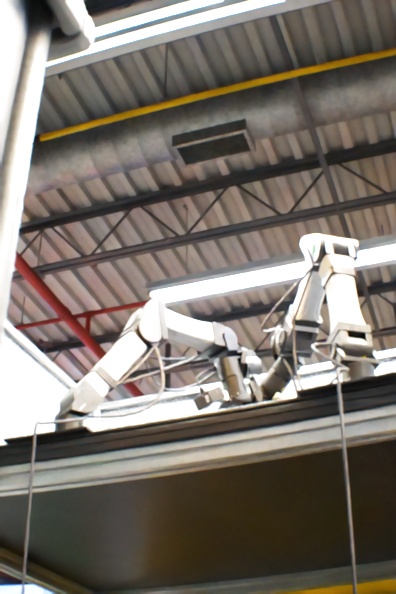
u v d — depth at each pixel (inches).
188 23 132.71
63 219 214.18
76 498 72.15
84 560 89.80
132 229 219.37
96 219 215.69
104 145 176.32
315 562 91.02
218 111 169.58
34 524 78.86
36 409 103.91
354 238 222.97
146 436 61.97
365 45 168.85
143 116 175.27
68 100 182.06
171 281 200.31
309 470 66.61
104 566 91.88
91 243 224.33
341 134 189.64
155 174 203.23
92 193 209.10
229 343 83.78
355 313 65.39
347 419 57.19
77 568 92.88
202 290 200.02
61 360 281.59
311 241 71.30
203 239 197.37
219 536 81.72
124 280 239.80
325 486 69.88
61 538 82.69
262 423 59.03
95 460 62.98
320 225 218.31
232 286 197.81
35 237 214.59
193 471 61.49
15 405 99.43
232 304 252.67
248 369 84.71
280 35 146.42
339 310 65.42
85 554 87.67
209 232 195.12
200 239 197.37
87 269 234.48
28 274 201.90
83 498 72.13
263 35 167.06
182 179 204.00
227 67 174.51
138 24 134.80
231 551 86.45
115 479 62.93
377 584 96.17
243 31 166.20
